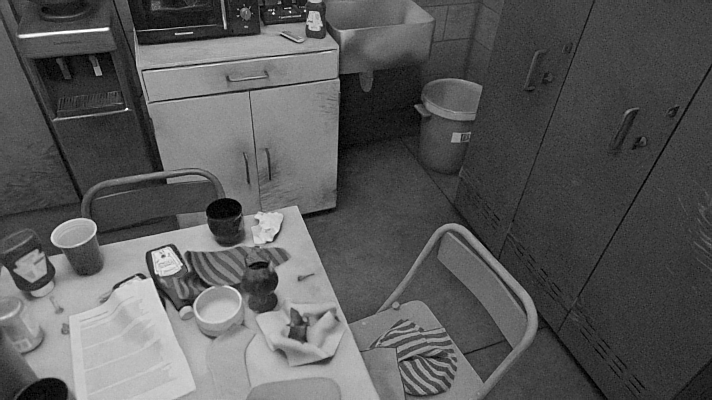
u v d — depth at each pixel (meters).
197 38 1.862
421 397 1.266
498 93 1.923
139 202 1.436
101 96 1.953
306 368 1.005
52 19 1.700
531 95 1.745
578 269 1.695
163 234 1.277
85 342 1.023
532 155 1.805
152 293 1.073
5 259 0.995
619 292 1.541
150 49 1.766
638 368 1.529
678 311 1.353
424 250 1.389
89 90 1.926
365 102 2.785
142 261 1.202
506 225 2.050
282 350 1.034
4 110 2.022
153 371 0.980
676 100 1.238
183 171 1.412
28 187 2.275
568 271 1.745
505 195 2.015
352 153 2.879
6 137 2.094
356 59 2.106
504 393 1.768
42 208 2.382
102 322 1.060
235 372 0.985
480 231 2.256
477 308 2.055
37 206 2.353
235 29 1.858
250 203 2.196
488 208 2.155
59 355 0.998
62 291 1.121
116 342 1.027
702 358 1.312
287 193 2.238
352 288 2.102
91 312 1.079
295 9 2.018
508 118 1.895
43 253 1.066
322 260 2.217
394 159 2.854
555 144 1.679
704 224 1.233
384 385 1.259
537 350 1.913
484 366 1.847
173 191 1.450
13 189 2.255
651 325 1.449
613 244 1.525
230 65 1.754
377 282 2.135
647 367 1.495
